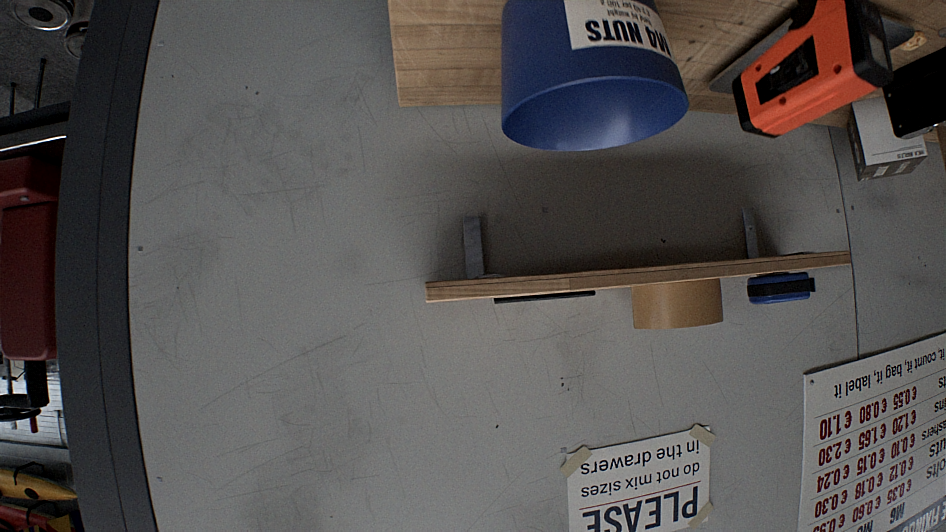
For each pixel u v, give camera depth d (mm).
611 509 520
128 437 452
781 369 573
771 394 567
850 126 567
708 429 547
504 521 504
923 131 390
